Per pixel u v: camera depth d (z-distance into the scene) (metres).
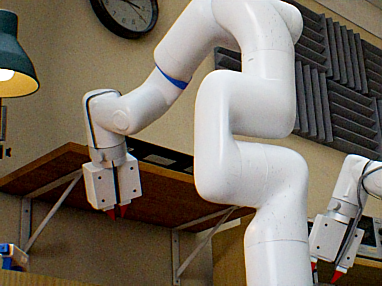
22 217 1.845
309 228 2.283
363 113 3.302
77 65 2.169
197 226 2.244
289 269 1.073
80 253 1.951
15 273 1.029
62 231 1.932
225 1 1.251
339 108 3.133
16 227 1.828
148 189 1.920
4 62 1.308
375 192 1.634
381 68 3.531
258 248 1.089
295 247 1.092
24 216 1.851
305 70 3.041
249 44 1.221
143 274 2.091
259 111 1.156
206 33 1.368
